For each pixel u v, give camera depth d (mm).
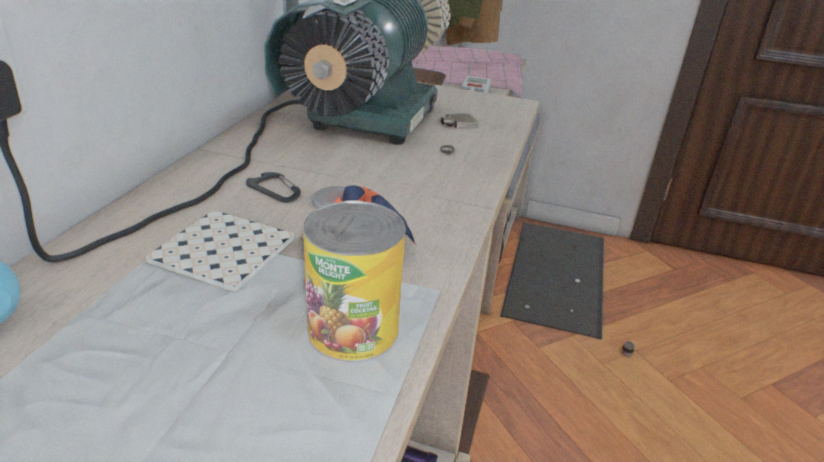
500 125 924
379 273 433
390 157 801
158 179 709
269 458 392
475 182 754
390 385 453
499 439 1508
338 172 754
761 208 2170
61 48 557
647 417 1600
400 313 526
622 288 2091
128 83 648
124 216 635
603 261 2229
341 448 402
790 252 2220
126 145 665
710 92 2036
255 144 803
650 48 2025
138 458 386
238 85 855
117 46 622
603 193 2325
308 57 702
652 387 1695
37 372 442
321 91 748
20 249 560
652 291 2087
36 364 449
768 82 1969
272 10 901
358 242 432
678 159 2177
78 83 584
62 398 423
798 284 2180
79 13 568
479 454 1466
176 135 745
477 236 645
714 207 2220
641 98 2112
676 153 2154
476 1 1537
